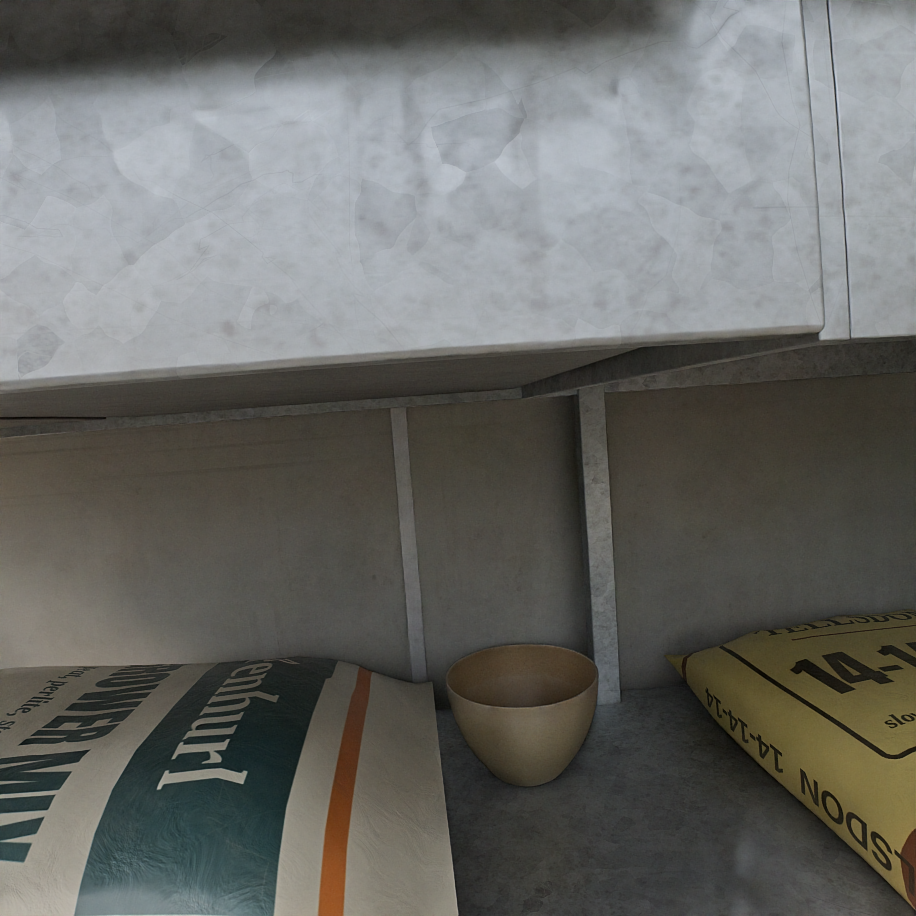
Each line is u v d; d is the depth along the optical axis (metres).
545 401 0.920
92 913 0.358
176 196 0.180
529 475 0.924
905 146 0.202
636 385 0.860
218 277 0.182
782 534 0.953
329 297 0.184
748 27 0.187
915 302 0.205
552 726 0.643
